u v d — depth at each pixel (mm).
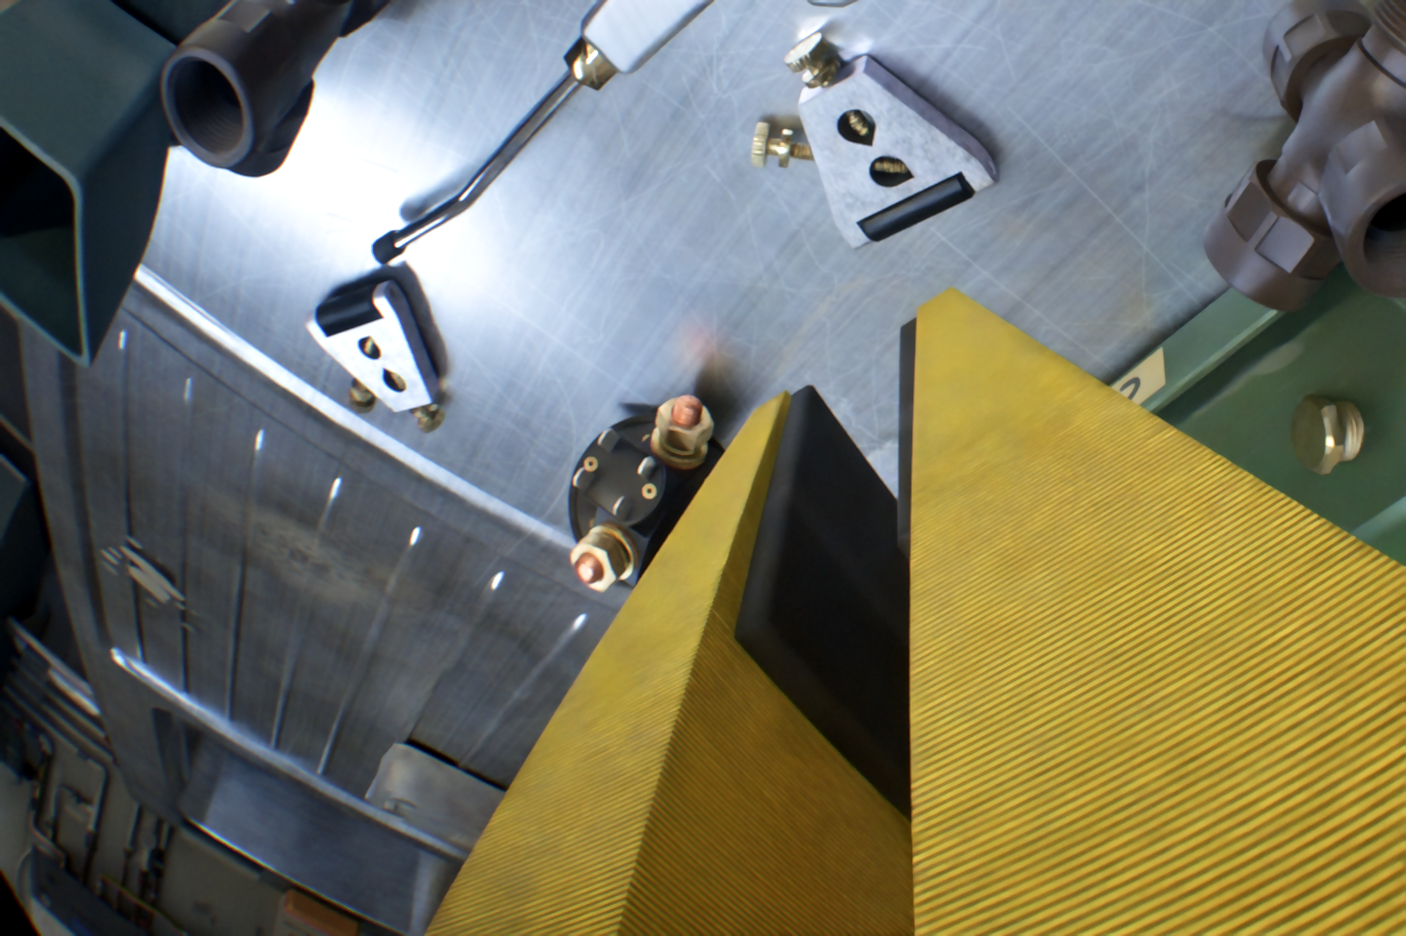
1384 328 356
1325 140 253
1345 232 223
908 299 339
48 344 322
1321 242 263
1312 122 258
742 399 360
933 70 292
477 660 476
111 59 215
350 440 364
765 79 289
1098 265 336
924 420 55
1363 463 396
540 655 471
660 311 334
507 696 498
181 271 307
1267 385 367
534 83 282
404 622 456
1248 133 311
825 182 298
